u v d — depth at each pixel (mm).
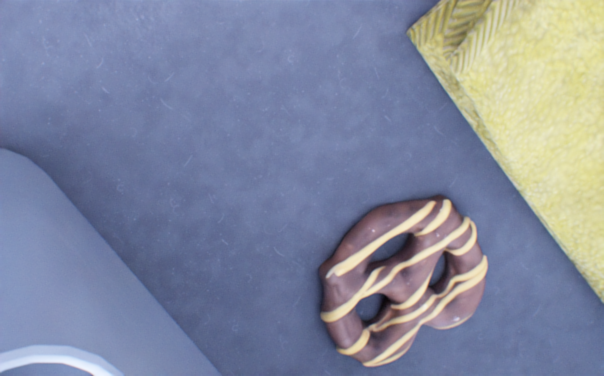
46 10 287
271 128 315
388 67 318
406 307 336
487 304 355
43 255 243
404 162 330
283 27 306
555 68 319
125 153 305
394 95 322
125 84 299
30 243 246
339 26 310
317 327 340
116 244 313
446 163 334
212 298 327
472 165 336
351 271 328
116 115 301
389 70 319
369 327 340
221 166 314
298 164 321
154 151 307
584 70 323
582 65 322
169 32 298
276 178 320
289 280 332
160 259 319
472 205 341
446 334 354
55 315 221
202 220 318
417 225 329
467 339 357
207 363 321
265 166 318
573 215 339
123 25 294
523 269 354
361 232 327
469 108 326
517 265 353
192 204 316
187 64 302
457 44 304
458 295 342
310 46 310
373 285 332
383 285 332
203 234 320
